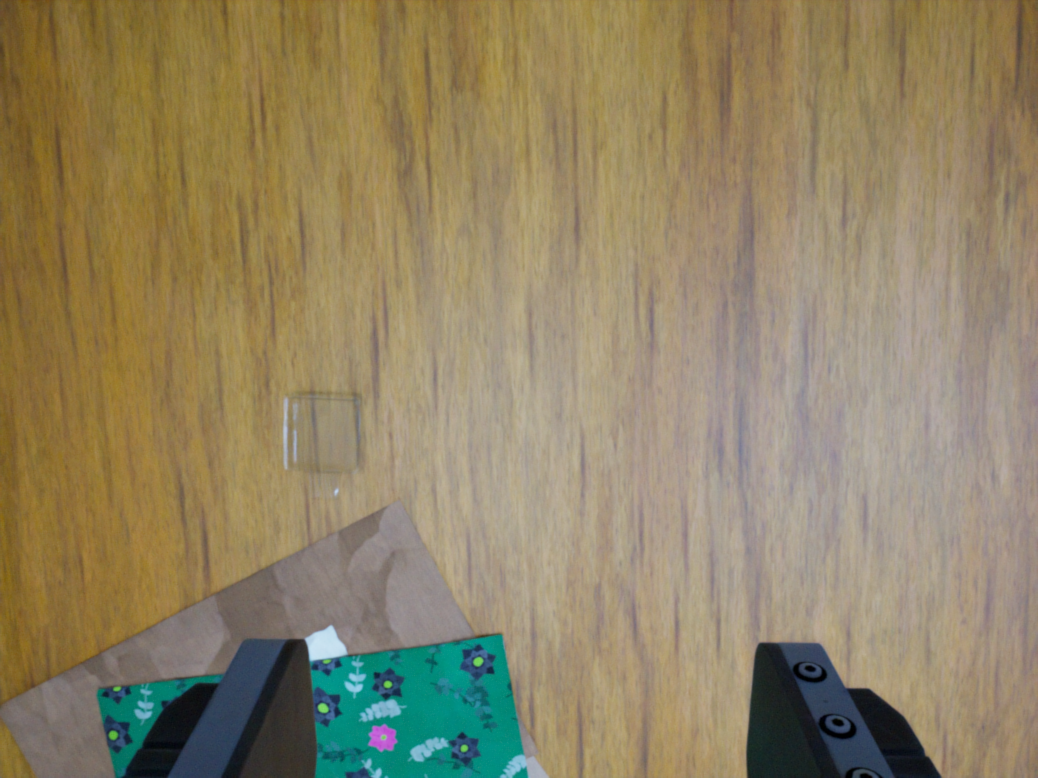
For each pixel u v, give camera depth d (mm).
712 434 531
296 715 103
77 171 540
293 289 539
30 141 540
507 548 551
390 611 561
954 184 500
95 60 530
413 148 521
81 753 593
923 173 500
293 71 521
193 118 530
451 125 518
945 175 499
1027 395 512
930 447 521
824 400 522
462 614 558
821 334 517
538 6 505
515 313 530
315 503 557
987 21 486
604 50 505
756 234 512
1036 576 526
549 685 561
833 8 492
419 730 569
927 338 512
